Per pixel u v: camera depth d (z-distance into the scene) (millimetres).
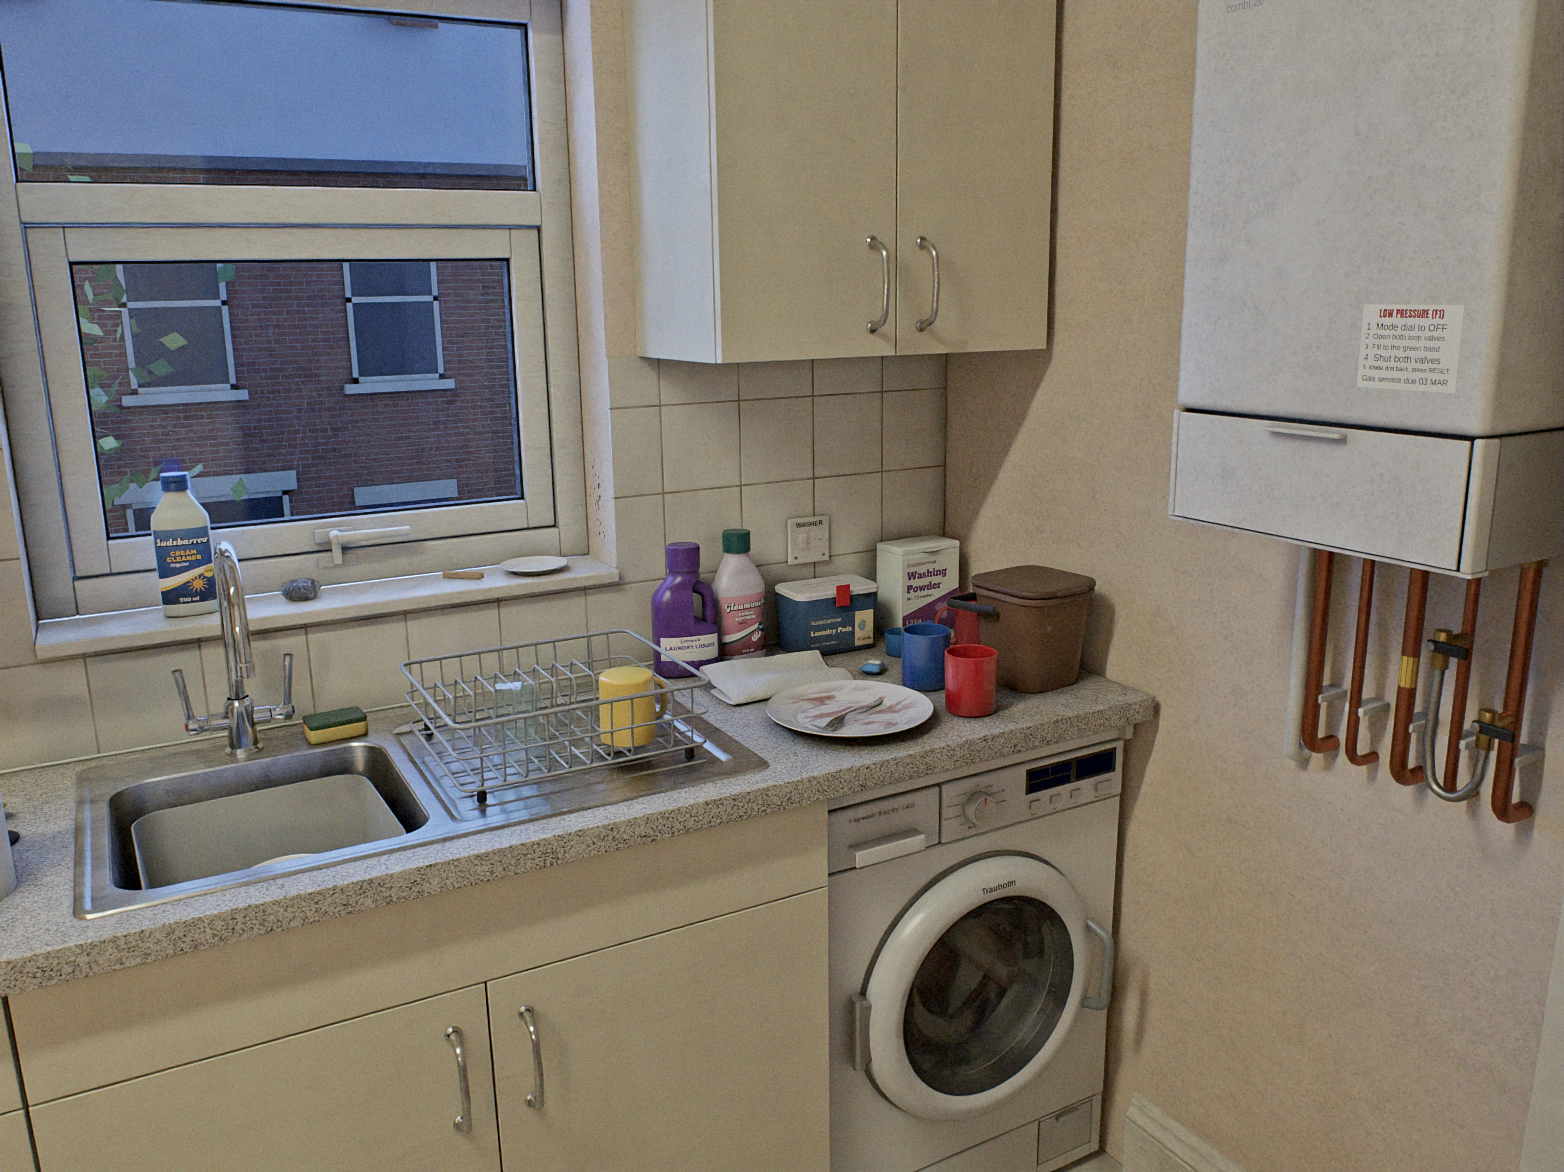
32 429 1761
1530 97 1103
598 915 1570
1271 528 1399
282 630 1860
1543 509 1242
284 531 1971
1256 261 1373
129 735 1783
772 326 1814
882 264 1843
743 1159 1766
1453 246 1171
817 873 1729
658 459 2108
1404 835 1617
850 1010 1853
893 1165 1963
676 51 1785
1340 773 1694
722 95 1706
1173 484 1524
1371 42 1217
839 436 2277
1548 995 1290
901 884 1853
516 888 1506
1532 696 1442
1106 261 1963
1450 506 1205
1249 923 1872
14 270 1712
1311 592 1663
